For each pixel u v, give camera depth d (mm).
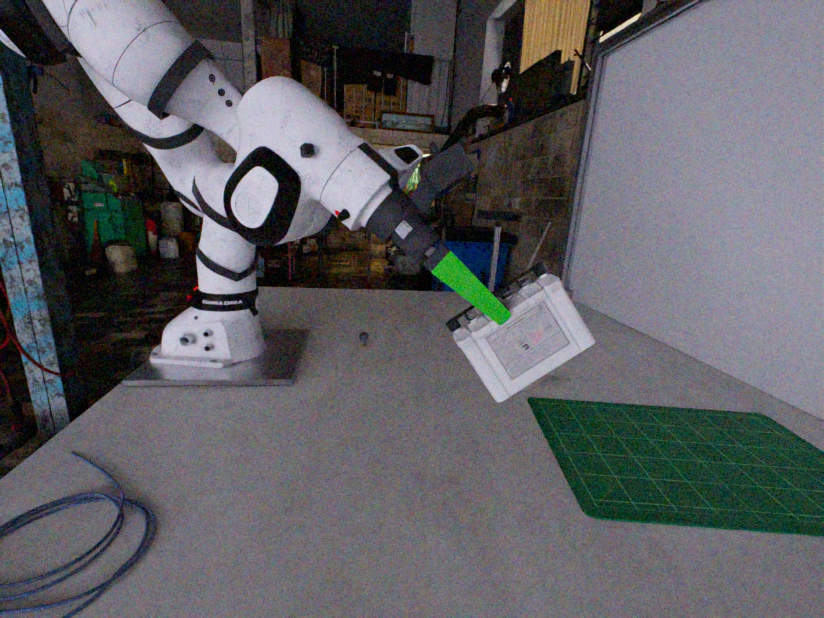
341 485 508
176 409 656
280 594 367
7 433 1831
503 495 508
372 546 423
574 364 945
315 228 523
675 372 934
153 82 448
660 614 370
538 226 2930
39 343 1729
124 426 603
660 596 387
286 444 583
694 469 578
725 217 954
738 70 929
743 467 590
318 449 576
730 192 943
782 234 826
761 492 538
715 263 978
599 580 400
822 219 756
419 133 5456
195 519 443
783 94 830
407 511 473
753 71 893
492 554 422
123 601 352
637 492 524
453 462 566
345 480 517
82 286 4655
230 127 533
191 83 471
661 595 388
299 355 870
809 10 785
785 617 374
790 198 812
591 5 2681
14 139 1515
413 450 587
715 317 975
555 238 2684
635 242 1258
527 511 484
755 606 383
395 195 436
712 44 998
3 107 1480
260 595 365
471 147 4604
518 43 3889
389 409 696
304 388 752
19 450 1834
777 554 444
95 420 613
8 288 1652
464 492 509
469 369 881
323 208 514
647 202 1209
